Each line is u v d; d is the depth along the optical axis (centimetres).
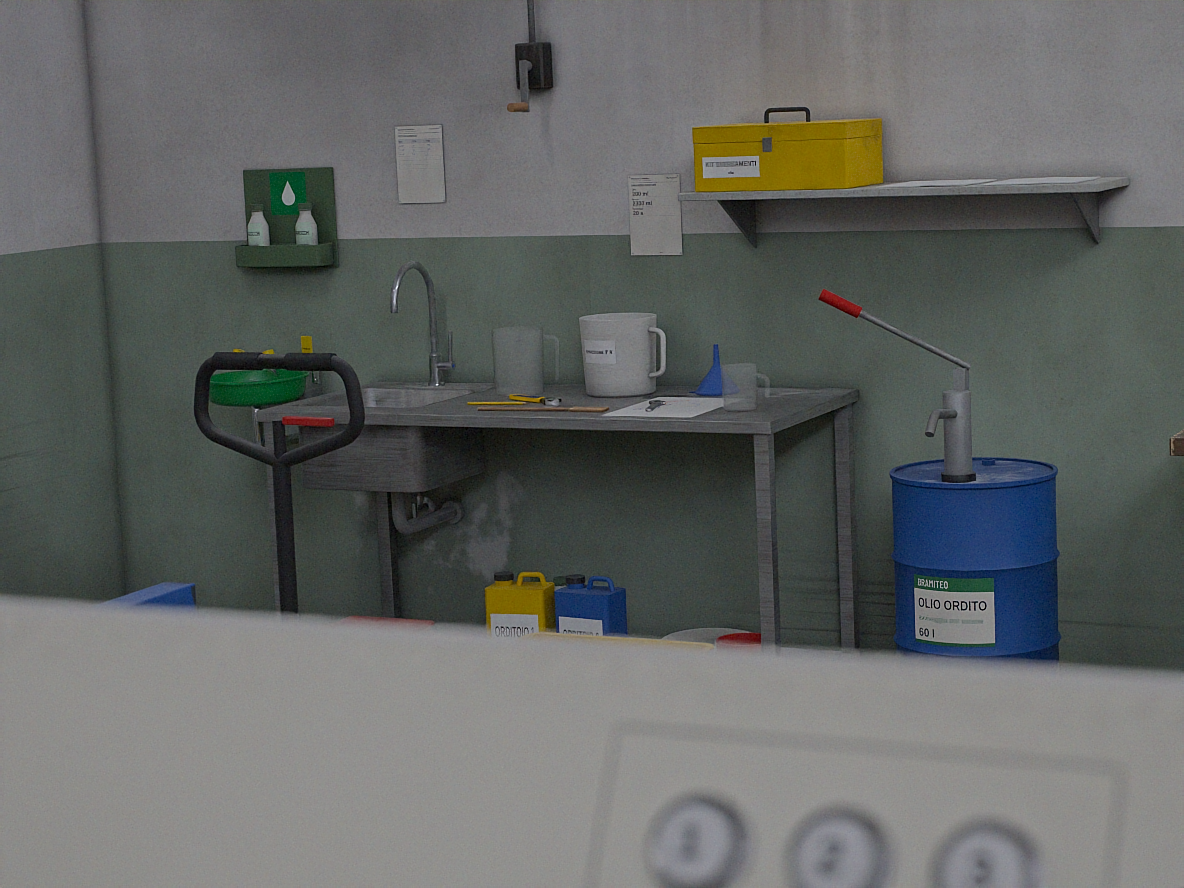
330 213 685.5
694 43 630.4
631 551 660.2
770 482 575.5
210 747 70.2
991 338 607.0
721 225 634.6
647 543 657.7
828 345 626.4
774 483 577.7
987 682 61.2
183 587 335.4
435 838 66.2
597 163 647.6
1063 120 591.1
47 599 704.8
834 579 635.2
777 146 594.1
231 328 706.9
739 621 649.0
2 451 685.7
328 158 684.1
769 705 63.5
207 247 706.5
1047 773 59.8
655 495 654.5
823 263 623.7
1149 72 580.3
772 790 62.6
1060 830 59.2
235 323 706.1
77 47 711.1
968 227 605.5
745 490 642.6
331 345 692.7
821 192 589.2
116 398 728.9
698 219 637.2
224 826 69.1
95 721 72.2
